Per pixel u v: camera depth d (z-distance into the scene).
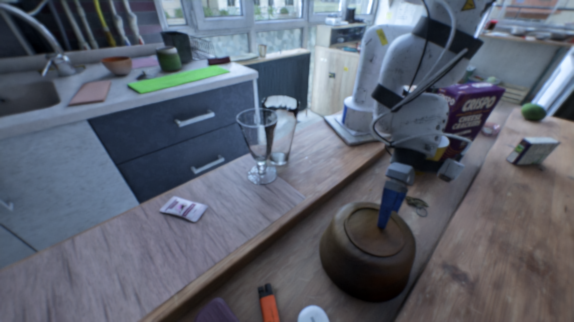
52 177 0.686
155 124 0.824
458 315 0.313
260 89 1.941
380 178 0.594
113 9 1.161
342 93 2.343
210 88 0.887
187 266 0.355
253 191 0.491
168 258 0.364
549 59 3.044
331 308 0.346
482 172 0.572
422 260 0.413
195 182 0.507
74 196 0.751
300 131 0.709
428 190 0.563
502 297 0.334
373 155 0.617
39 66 0.927
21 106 0.813
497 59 3.409
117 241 0.385
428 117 0.362
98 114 0.678
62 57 0.834
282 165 0.568
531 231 0.431
